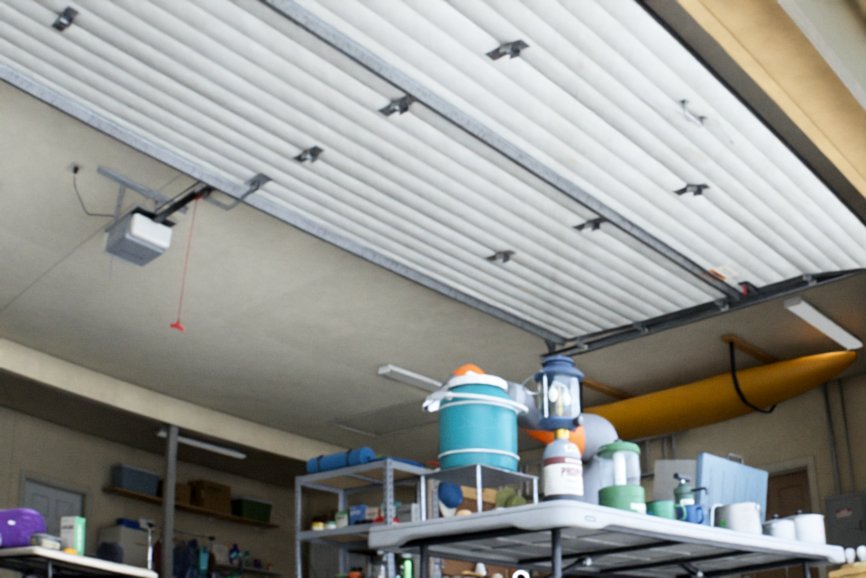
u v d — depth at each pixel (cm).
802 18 288.0
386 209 397.1
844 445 815.9
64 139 386.0
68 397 755.8
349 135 341.0
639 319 537.2
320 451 913.5
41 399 760.0
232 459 983.5
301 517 1133.5
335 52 294.4
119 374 700.9
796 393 713.0
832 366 690.3
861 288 646.7
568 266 464.8
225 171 355.8
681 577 379.7
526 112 340.2
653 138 361.0
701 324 682.4
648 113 342.0
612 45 299.4
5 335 605.3
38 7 243.1
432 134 346.8
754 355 744.9
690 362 758.1
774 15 275.9
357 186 376.4
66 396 752.8
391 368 712.3
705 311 531.7
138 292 554.5
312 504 1147.2
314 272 551.3
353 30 285.5
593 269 470.3
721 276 490.2
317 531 503.3
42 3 241.8
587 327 545.4
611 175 387.4
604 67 313.0
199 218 475.1
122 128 316.5
